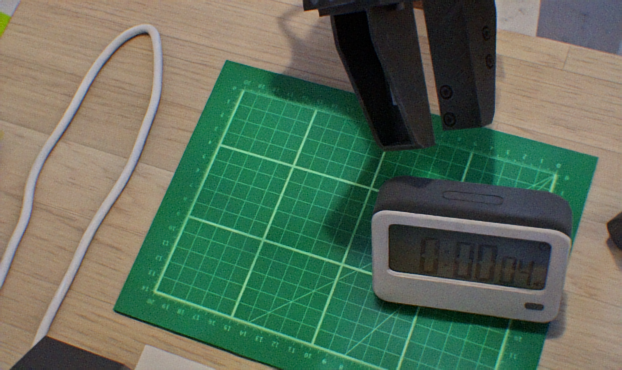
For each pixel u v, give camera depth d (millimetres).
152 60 626
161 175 592
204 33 629
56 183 601
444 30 504
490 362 515
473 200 472
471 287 503
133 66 627
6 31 653
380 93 473
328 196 567
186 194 581
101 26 643
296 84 600
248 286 552
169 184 586
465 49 499
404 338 527
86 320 562
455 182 483
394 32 447
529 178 553
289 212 567
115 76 626
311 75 604
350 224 558
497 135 566
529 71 583
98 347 554
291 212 567
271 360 533
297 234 561
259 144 587
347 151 577
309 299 544
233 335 542
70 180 600
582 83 574
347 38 455
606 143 557
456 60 504
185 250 567
